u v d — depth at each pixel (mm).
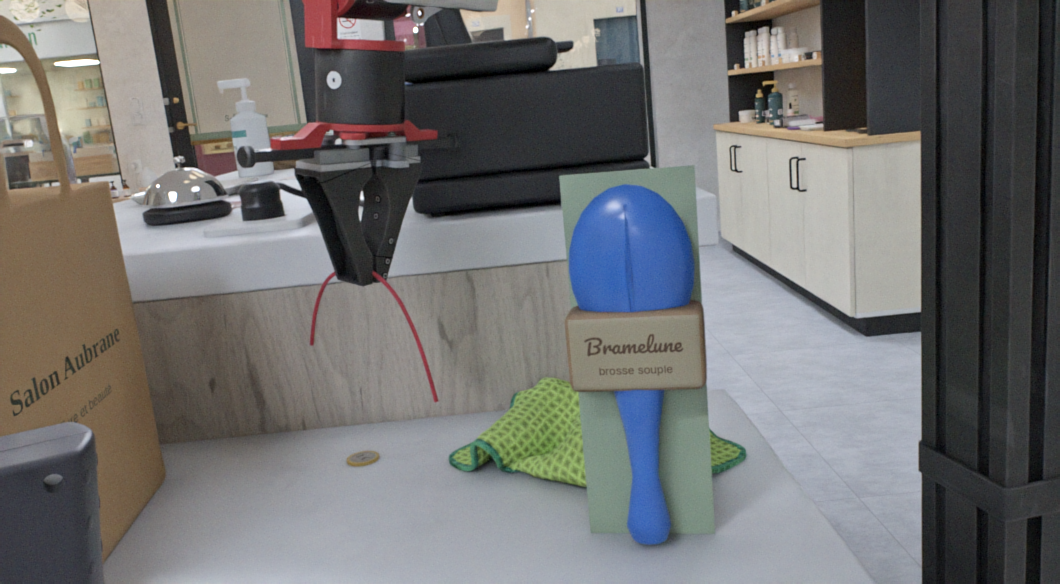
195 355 703
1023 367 392
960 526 438
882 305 3295
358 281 591
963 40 390
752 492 531
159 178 874
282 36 5675
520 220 686
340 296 695
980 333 407
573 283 456
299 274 691
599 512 497
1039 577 417
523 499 552
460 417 707
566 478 555
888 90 3132
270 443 691
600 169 703
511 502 549
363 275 588
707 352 3334
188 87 5726
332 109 551
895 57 3109
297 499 584
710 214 688
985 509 415
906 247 3251
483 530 517
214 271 689
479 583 460
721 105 5836
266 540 531
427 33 1118
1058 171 377
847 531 1950
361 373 709
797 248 3848
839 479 2200
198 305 695
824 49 3534
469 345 706
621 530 497
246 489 608
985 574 435
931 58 412
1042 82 376
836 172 3300
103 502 531
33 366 464
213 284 691
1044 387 397
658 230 436
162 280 690
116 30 5655
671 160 5903
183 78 5714
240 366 706
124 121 5774
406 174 601
